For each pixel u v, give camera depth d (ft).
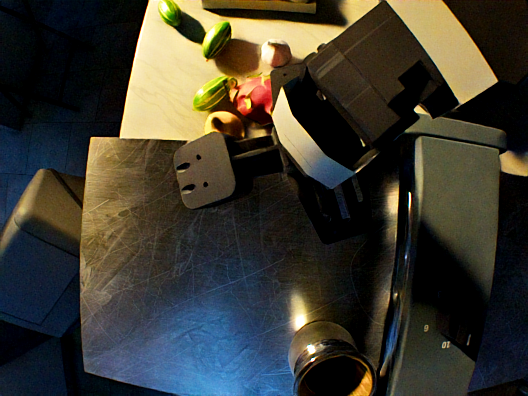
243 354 1.128
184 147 0.689
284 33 1.595
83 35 4.675
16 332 4.386
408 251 1.025
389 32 0.352
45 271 1.919
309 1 1.583
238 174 0.649
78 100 4.595
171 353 1.133
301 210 1.156
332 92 0.396
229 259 1.151
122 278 1.155
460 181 0.813
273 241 1.151
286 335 1.129
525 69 0.300
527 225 1.117
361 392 0.801
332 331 0.955
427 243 0.806
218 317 1.139
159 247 1.159
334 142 0.536
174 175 1.173
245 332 1.133
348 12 1.597
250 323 1.135
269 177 1.165
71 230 1.997
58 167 4.536
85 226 1.170
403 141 0.929
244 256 1.150
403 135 0.862
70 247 1.968
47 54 4.677
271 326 1.132
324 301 1.134
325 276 1.139
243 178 0.660
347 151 0.561
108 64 4.619
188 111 1.580
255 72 1.584
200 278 1.149
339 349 0.793
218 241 1.155
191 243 1.157
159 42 1.609
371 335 1.121
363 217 0.743
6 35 3.684
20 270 1.787
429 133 0.825
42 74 4.653
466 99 0.332
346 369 0.945
